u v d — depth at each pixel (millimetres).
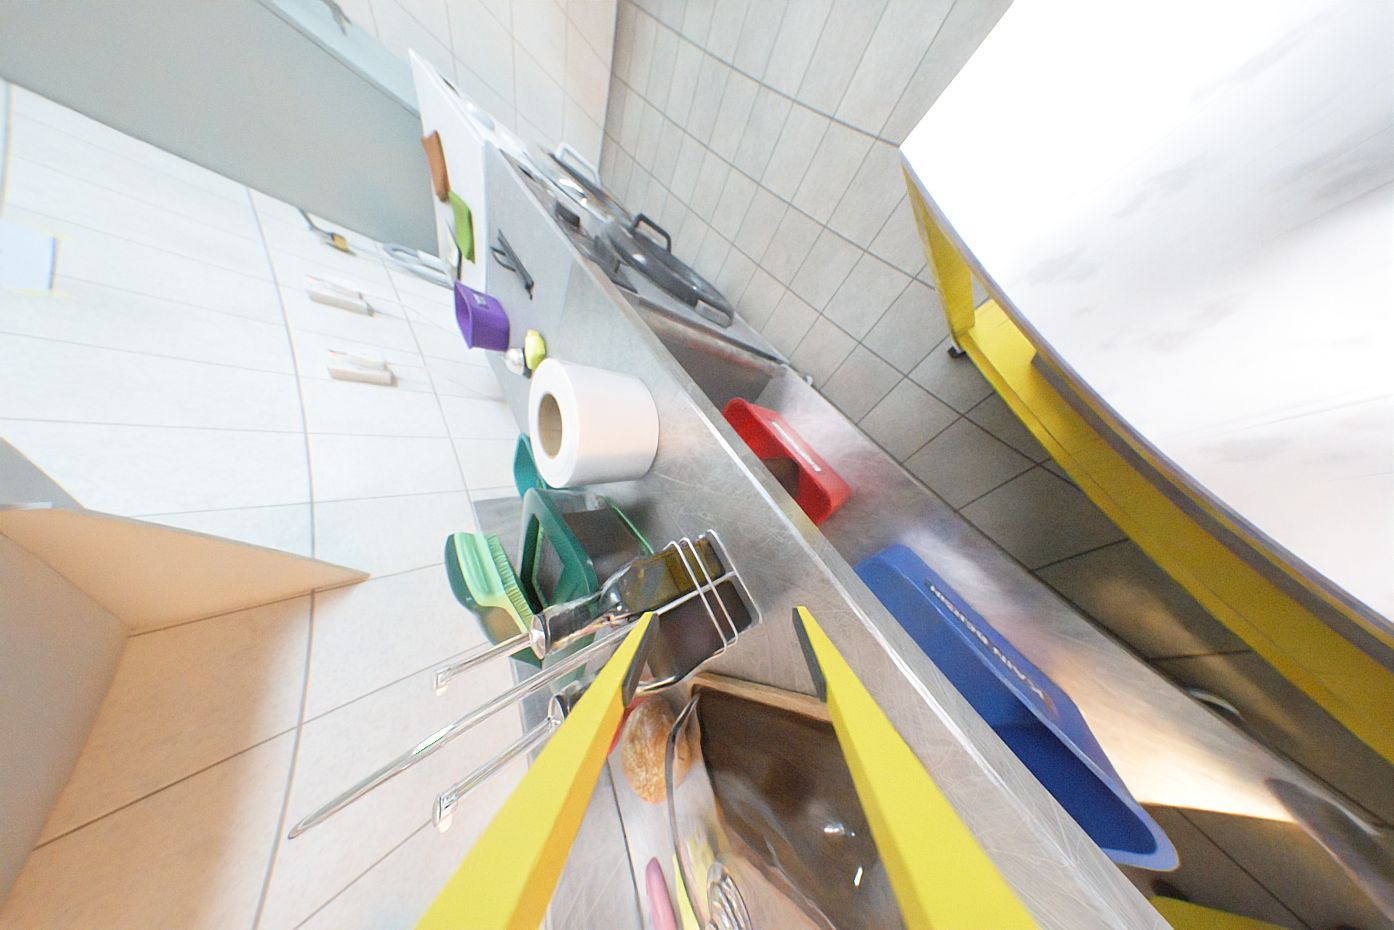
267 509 612
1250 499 212
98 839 415
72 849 410
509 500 806
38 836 407
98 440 605
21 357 648
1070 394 562
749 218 1287
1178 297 219
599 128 1905
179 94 1076
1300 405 204
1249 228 209
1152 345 224
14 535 375
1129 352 229
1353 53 201
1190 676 718
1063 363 245
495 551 352
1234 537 488
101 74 1044
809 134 1108
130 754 442
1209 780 604
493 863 51
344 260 1163
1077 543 770
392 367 942
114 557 416
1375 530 199
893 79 953
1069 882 184
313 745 475
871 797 56
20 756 382
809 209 1118
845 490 855
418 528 683
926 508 780
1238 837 731
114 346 705
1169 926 194
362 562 609
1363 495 199
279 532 596
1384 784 653
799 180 1137
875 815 55
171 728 456
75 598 425
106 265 806
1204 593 568
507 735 546
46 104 1037
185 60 1055
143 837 419
